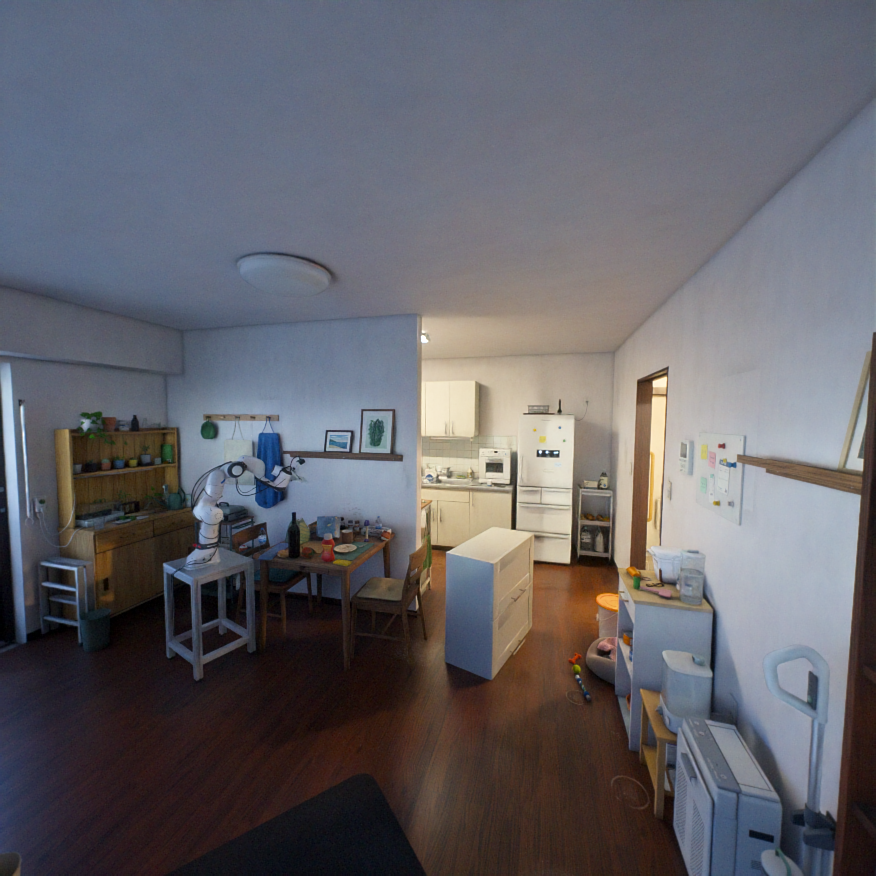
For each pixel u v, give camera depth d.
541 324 3.393
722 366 1.822
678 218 1.601
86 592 2.803
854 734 0.628
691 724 1.468
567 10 0.791
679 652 1.690
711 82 0.957
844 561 1.061
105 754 1.890
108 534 2.969
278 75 0.946
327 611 3.307
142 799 1.669
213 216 1.612
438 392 4.984
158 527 3.355
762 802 1.190
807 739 1.189
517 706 2.227
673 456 2.480
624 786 1.744
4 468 2.782
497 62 0.908
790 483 1.300
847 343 1.069
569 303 2.777
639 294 2.568
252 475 3.531
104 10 0.798
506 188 1.402
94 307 2.966
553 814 1.618
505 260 2.036
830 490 1.119
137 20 0.818
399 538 3.218
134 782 1.746
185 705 2.216
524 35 0.844
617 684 2.318
